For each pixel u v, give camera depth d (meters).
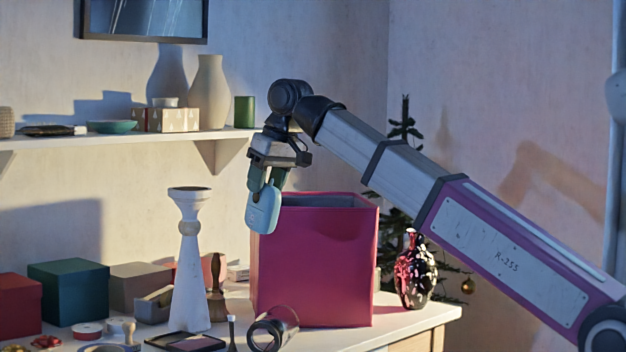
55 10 2.040
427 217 1.477
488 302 2.893
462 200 1.437
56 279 1.899
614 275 2.709
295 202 2.233
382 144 1.525
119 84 2.214
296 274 1.974
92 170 2.175
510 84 2.784
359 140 1.563
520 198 2.790
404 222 2.836
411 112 3.046
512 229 1.392
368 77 3.014
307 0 2.736
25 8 1.974
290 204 2.232
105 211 2.218
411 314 2.135
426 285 2.139
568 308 1.341
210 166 2.487
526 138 2.760
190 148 2.423
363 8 2.958
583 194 2.642
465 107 2.902
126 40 2.192
